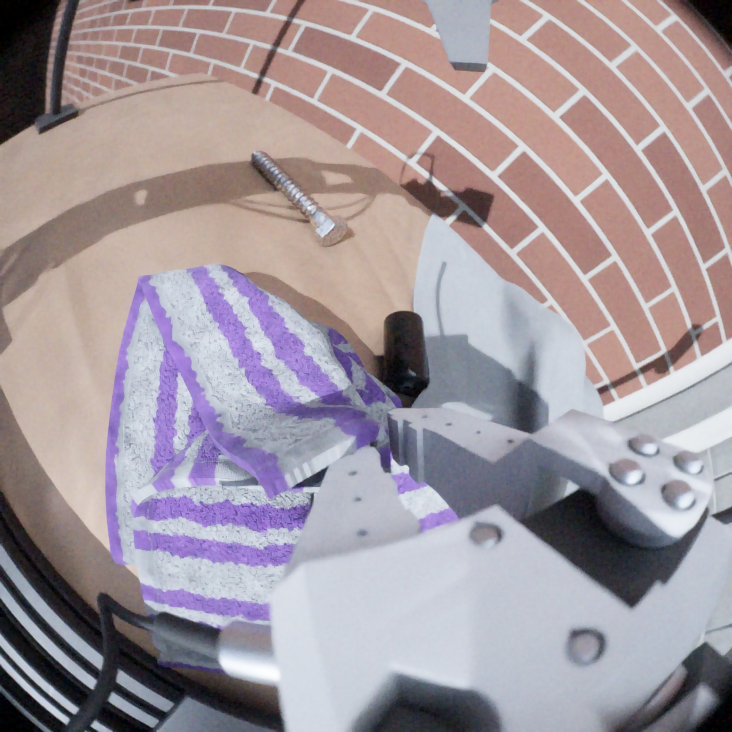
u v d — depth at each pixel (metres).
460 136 0.312
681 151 0.138
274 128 0.268
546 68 0.179
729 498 0.181
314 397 0.112
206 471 0.085
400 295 0.235
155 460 0.107
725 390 0.230
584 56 0.134
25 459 0.070
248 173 0.215
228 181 0.201
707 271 0.208
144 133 0.177
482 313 0.284
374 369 0.194
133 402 0.110
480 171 0.337
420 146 0.349
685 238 0.211
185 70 0.334
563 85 0.186
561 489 0.054
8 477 0.059
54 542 0.065
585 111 0.196
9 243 0.083
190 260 0.160
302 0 0.191
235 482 0.085
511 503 0.051
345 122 0.362
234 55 0.298
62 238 0.113
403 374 0.171
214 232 0.176
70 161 0.124
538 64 0.180
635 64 0.093
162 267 0.149
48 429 0.085
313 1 0.191
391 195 0.304
